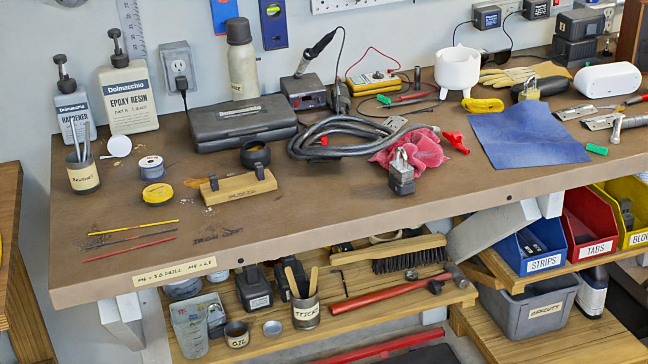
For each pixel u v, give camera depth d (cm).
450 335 242.2
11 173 169.6
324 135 164.6
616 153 152.6
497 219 170.9
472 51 178.4
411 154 147.4
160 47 170.7
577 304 230.5
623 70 173.6
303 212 140.0
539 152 154.0
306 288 182.6
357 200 142.6
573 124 164.7
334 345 239.8
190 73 172.3
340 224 136.4
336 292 192.4
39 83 168.9
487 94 180.9
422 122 169.8
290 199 144.3
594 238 204.9
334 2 178.8
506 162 151.5
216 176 143.8
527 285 240.9
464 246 192.9
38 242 188.8
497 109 171.8
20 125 172.3
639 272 264.6
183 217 140.9
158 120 178.7
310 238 135.9
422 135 150.1
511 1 193.0
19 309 190.8
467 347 237.1
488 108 172.3
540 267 193.6
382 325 242.2
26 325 193.9
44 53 165.9
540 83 175.2
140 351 211.9
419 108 176.3
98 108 176.1
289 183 149.6
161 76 177.0
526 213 157.8
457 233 195.6
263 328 179.9
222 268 133.0
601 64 192.8
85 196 149.7
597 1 199.1
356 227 138.0
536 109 168.3
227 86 183.6
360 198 143.2
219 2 169.8
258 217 139.4
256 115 166.1
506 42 203.0
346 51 189.1
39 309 195.8
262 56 182.6
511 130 163.1
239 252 132.4
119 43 170.0
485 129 164.5
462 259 199.9
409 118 172.0
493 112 172.2
